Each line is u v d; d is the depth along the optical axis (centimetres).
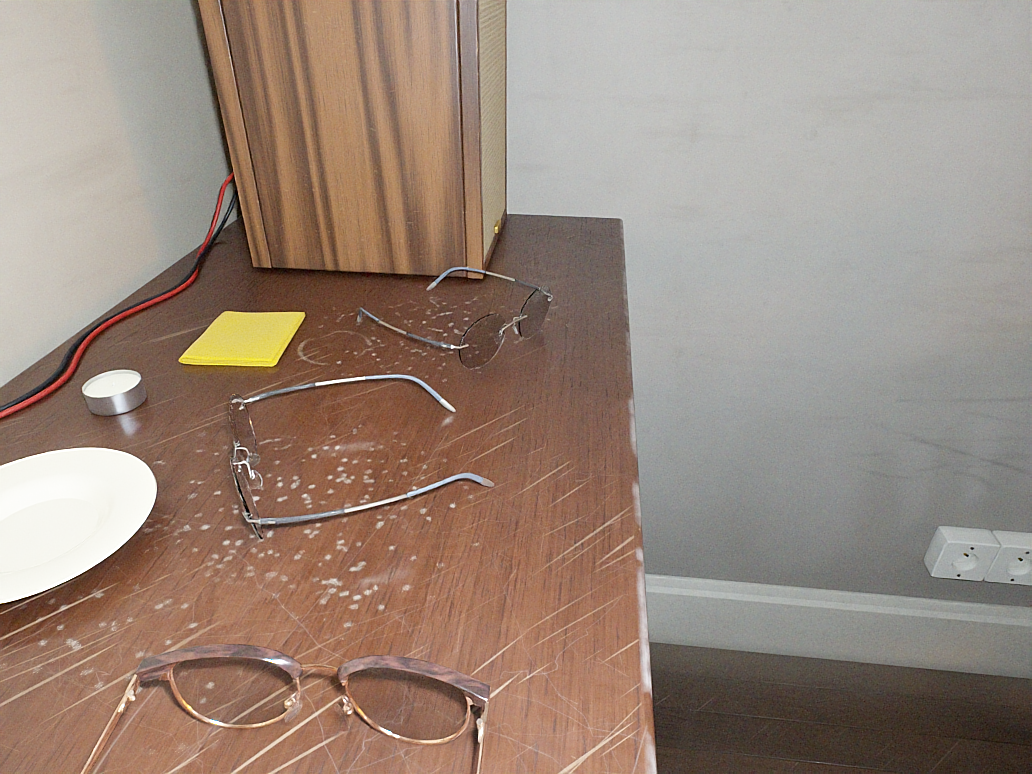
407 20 57.5
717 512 118.3
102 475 41.1
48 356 56.0
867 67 80.6
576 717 29.8
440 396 48.9
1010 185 85.6
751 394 105.3
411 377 48.5
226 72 61.3
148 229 72.1
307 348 57.5
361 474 43.6
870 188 87.6
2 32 53.0
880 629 126.6
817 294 95.8
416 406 50.2
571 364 55.5
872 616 125.0
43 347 59.1
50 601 34.9
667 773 113.6
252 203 67.6
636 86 84.4
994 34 77.5
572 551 38.1
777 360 101.8
